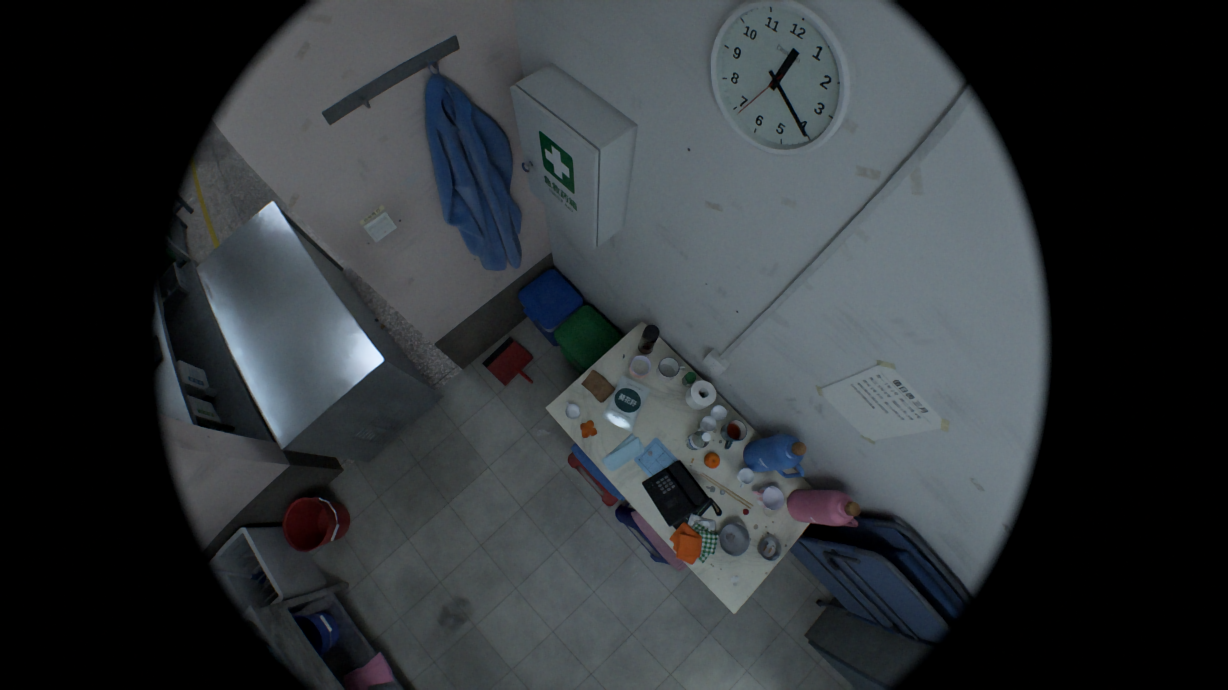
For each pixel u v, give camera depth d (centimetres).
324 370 161.5
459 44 96.2
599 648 193.9
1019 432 63.7
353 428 182.4
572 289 215.5
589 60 92.4
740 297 112.3
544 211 183.9
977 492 83.0
